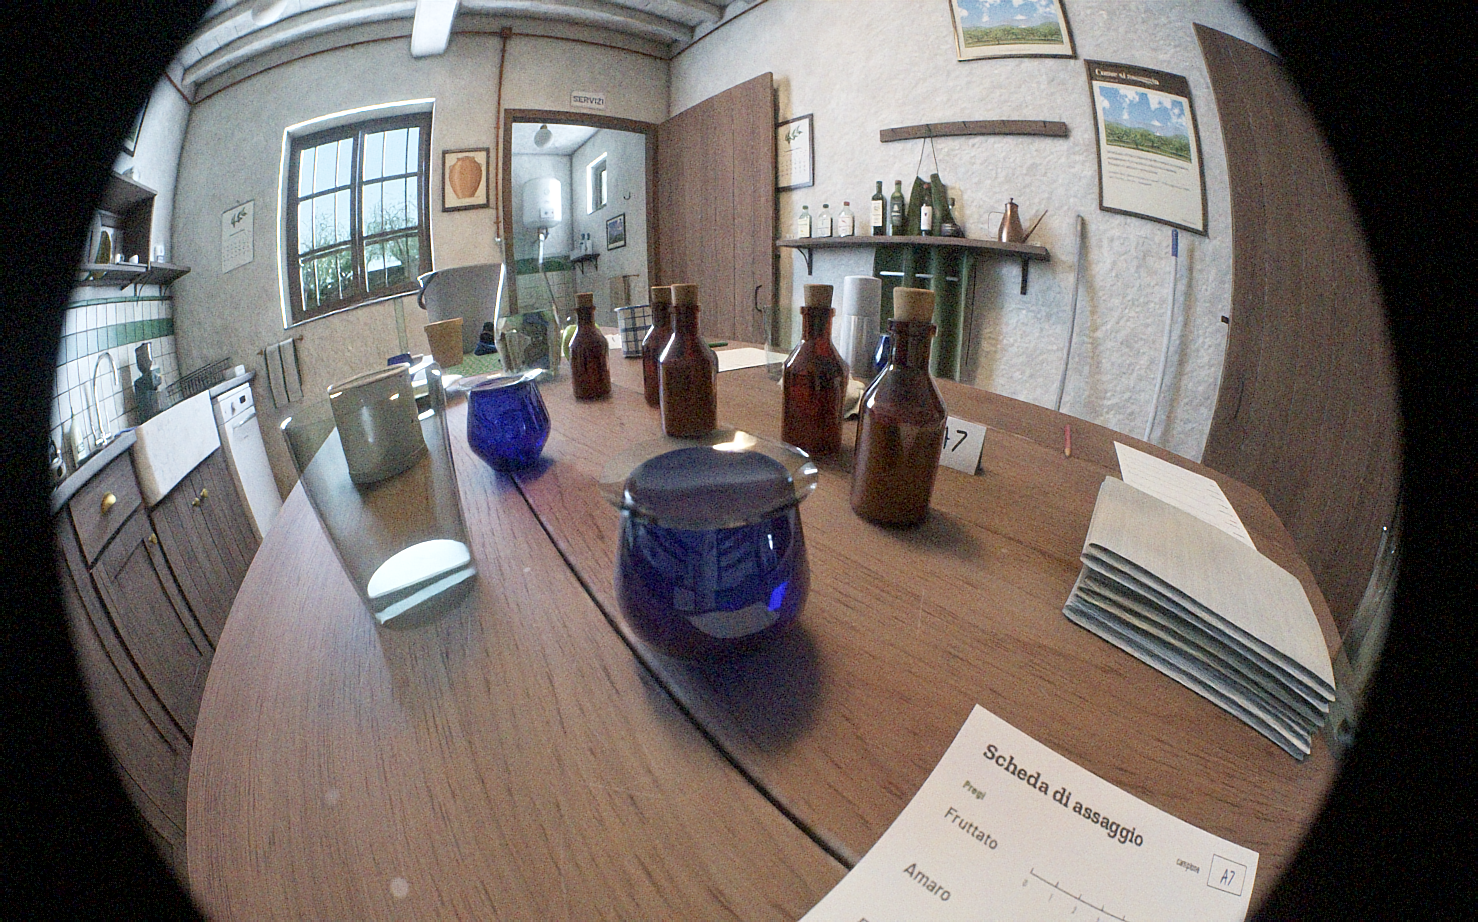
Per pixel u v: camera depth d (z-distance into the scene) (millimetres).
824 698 115
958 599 150
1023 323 1261
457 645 127
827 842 74
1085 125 757
